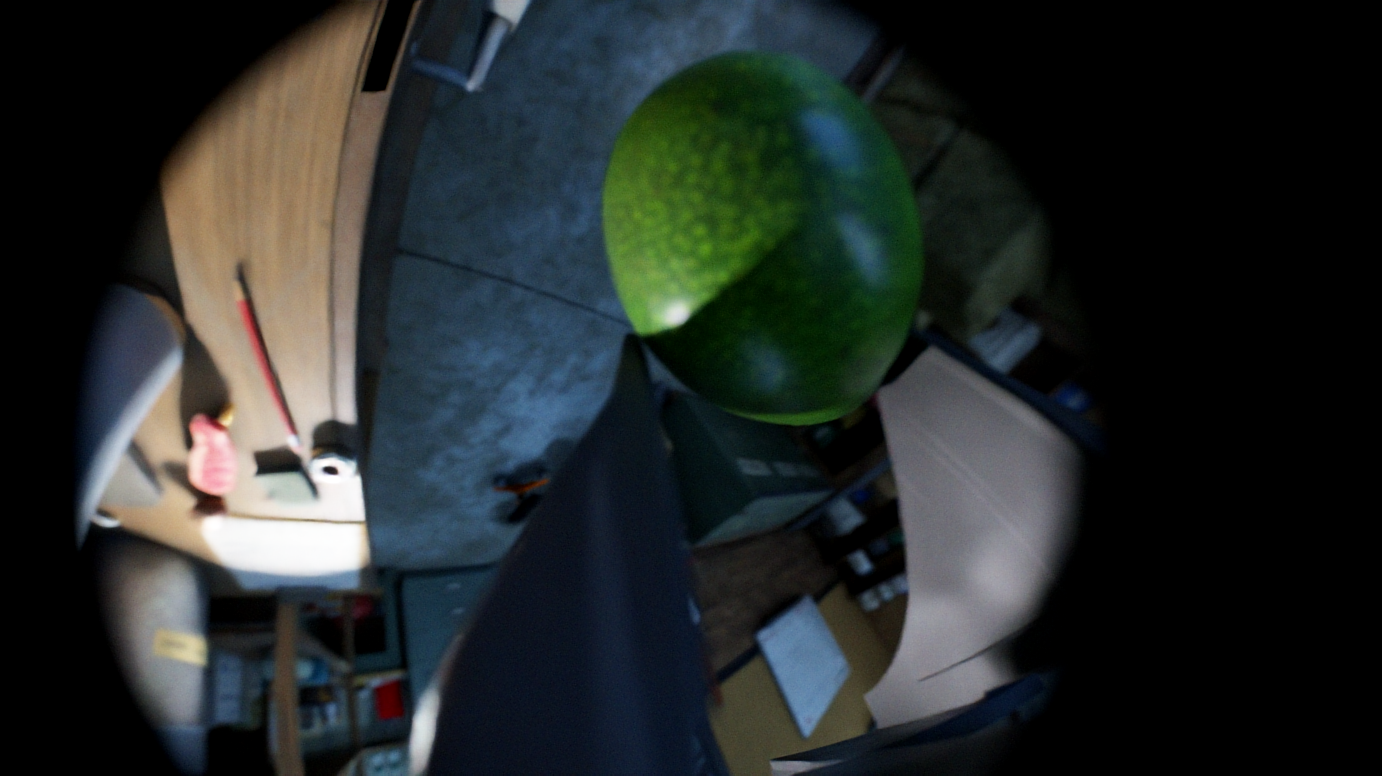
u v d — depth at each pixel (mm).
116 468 145
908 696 59
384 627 2500
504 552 2912
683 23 493
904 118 537
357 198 137
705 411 1742
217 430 179
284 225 129
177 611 242
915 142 541
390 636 2063
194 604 276
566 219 898
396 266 830
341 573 470
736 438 1717
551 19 447
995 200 414
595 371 1482
